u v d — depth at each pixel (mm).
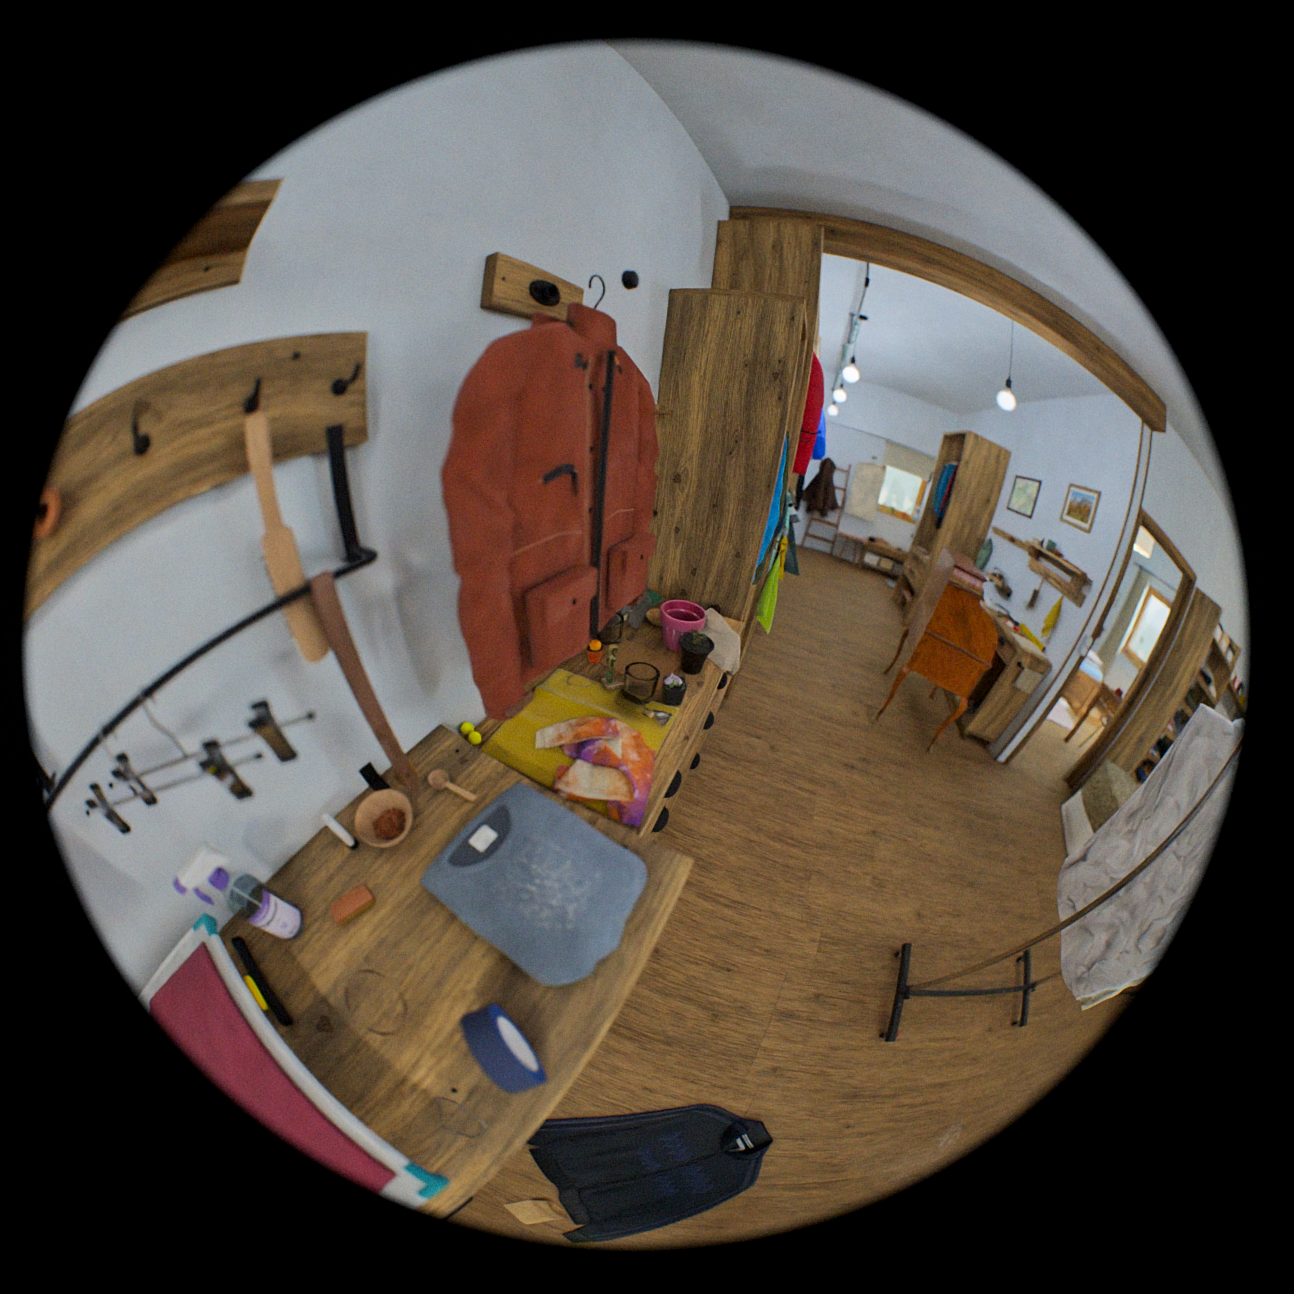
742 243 851
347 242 140
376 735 407
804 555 4913
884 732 1957
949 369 1868
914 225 451
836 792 1581
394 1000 240
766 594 1682
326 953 255
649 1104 459
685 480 1165
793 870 1239
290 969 201
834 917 1038
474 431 347
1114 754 957
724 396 957
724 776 1659
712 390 961
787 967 887
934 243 491
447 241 252
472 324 393
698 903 1128
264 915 205
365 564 336
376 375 313
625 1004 787
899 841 1307
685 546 1292
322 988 205
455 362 411
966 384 1964
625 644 1123
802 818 1459
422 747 619
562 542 596
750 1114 391
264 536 228
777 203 697
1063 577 1274
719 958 939
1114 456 573
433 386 402
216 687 241
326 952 256
